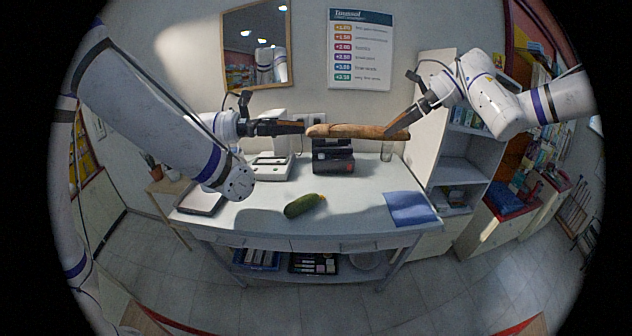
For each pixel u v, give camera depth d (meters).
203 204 0.554
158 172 0.804
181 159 0.230
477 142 0.776
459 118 0.532
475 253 0.953
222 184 0.326
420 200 0.580
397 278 1.063
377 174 0.738
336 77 0.696
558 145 0.704
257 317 0.808
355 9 0.498
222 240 0.570
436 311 0.768
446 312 0.736
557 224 0.840
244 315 0.802
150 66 0.518
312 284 1.064
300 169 0.776
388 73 0.674
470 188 0.859
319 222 0.511
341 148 0.735
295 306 0.912
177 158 0.223
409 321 0.758
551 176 0.654
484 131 0.542
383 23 0.530
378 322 0.793
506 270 0.810
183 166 0.242
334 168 0.725
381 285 0.895
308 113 0.806
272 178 0.685
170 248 1.130
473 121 0.545
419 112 0.372
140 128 0.143
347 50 0.620
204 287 0.911
